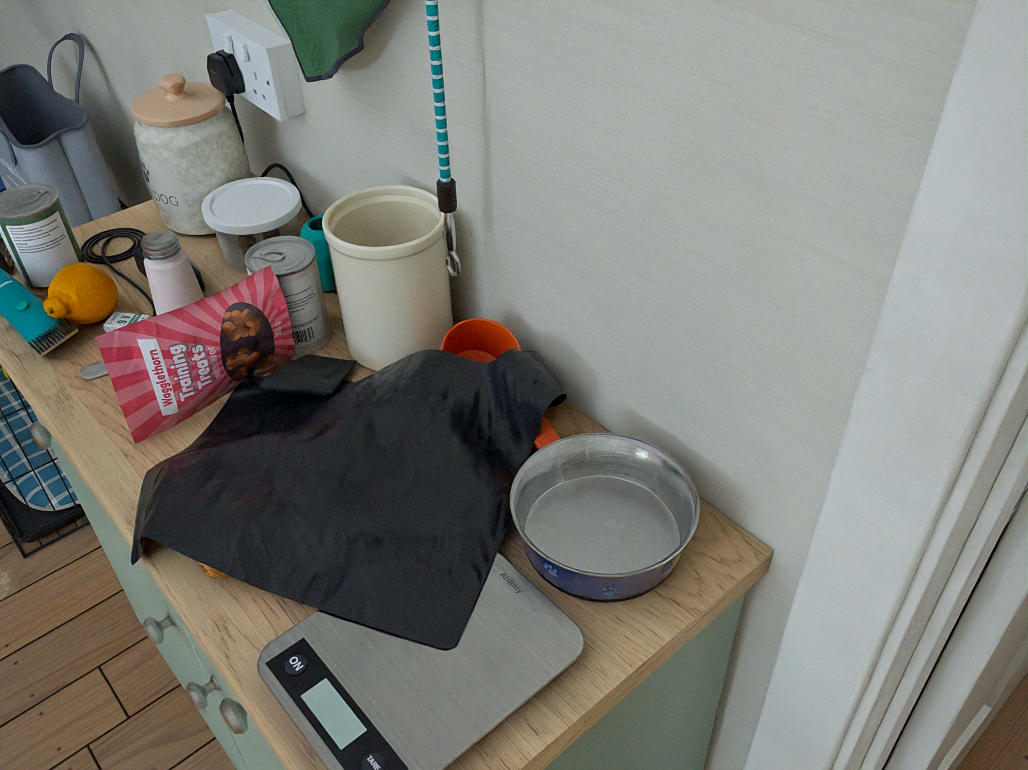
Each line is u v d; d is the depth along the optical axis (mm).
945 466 597
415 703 674
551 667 694
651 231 734
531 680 686
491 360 968
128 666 1692
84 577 1846
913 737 965
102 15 1524
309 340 1005
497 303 969
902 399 599
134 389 879
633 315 800
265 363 951
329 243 904
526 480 811
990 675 958
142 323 846
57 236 1075
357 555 756
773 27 566
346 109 1031
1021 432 614
